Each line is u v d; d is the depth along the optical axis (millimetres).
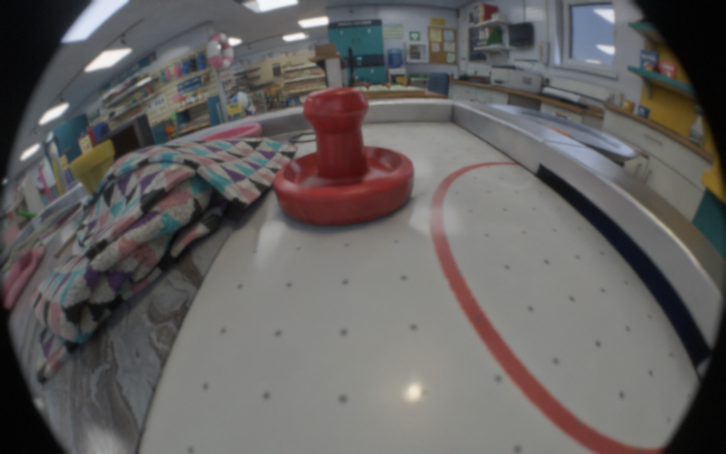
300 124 362
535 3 1293
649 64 485
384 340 81
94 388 51
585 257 101
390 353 77
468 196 156
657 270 95
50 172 3706
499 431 51
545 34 1419
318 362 75
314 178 161
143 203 95
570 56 1335
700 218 284
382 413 61
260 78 6458
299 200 129
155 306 92
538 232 121
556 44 1358
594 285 85
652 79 511
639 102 762
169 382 65
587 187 122
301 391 67
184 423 54
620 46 685
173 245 121
